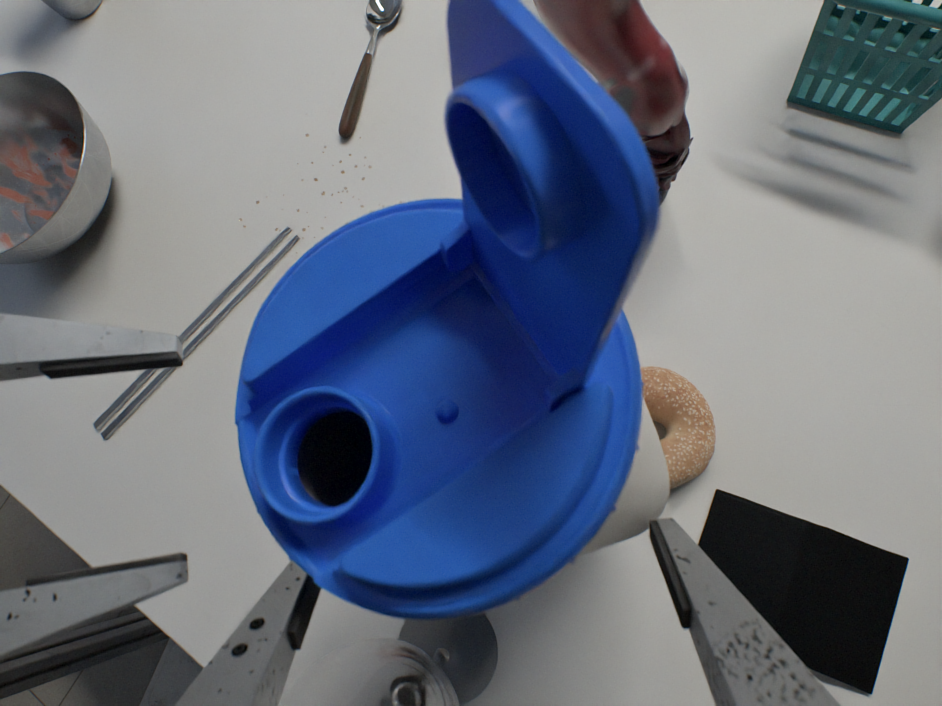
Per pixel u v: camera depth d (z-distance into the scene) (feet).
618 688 1.258
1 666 2.323
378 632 1.374
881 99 1.322
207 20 1.871
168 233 1.724
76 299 1.734
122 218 1.766
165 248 1.714
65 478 1.613
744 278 1.392
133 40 1.911
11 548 4.338
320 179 1.667
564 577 1.325
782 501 1.276
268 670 0.433
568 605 1.311
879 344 1.307
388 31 1.733
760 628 0.420
